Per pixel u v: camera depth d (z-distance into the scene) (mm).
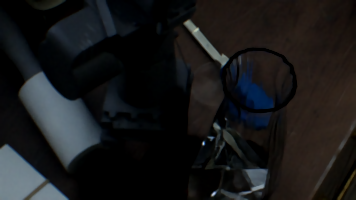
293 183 1042
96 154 983
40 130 999
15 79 1050
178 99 933
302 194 1038
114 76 855
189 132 1052
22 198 972
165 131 912
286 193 1035
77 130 976
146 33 857
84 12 824
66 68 816
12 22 1043
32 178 984
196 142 1047
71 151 969
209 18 1128
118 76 906
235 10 1139
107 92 932
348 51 1136
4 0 1096
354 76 1121
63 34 806
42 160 1009
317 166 1057
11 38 1032
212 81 1087
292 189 1039
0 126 1020
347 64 1127
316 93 1102
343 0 1171
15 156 993
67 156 971
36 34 1081
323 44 1136
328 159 1063
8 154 992
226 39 1117
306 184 1044
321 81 1110
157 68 892
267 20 1139
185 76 956
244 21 1134
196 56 1100
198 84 1083
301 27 1142
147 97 912
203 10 1132
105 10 821
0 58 1059
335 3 1167
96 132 983
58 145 977
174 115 917
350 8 1167
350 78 1119
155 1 799
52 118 982
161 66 893
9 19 1043
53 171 1005
